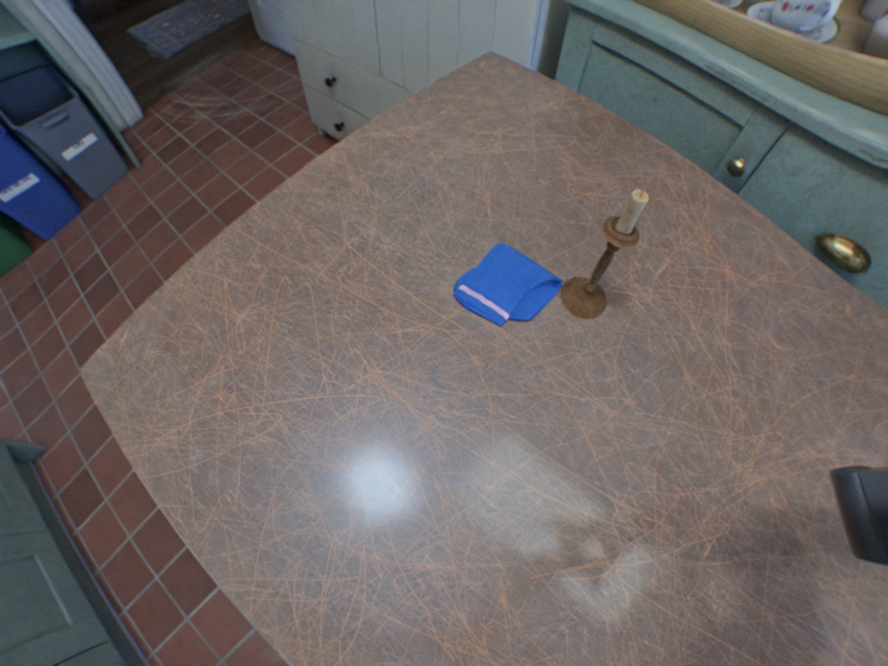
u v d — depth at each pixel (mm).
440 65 950
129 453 458
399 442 470
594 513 438
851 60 484
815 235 616
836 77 502
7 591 757
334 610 400
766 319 529
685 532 425
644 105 714
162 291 545
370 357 508
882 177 497
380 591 409
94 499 1121
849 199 540
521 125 664
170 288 547
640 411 481
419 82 1047
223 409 482
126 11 2356
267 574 412
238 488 447
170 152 1707
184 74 1980
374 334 519
